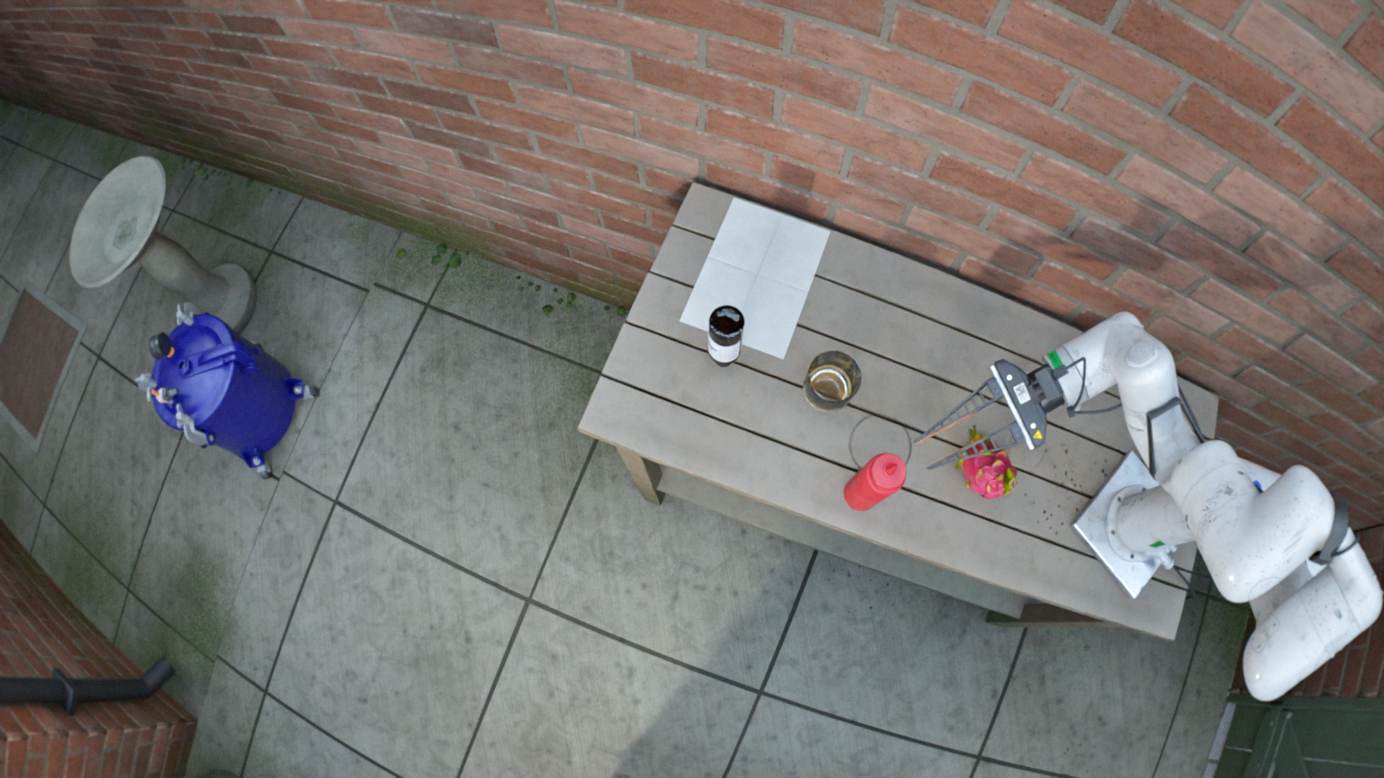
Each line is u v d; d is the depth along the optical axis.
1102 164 0.778
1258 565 0.485
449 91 1.210
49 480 1.766
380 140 1.501
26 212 2.131
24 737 0.851
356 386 1.873
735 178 1.165
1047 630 1.669
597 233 1.569
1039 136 0.790
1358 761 0.911
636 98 1.052
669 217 1.378
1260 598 0.577
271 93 1.440
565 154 1.293
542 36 0.975
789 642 1.678
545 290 1.954
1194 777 1.501
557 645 1.675
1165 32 0.552
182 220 2.061
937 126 0.860
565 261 1.786
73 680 1.139
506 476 1.801
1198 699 1.578
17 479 1.762
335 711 1.601
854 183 1.055
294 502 1.772
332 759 1.559
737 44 0.864
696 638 1.682
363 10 1.027
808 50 0.826
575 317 1.929
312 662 1.640
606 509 1.778
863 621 1.691
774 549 1.747
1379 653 1.008
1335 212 0.602
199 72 1.433
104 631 1.621
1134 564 0.978
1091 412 0.777
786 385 1.088
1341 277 0.683
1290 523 0.466
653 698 1.637
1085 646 1.650
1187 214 0.769
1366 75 0.425
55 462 1.787
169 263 1.584
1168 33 0.551
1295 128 0.546
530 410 1.853
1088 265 0.976
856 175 1.029
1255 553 0.489
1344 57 0.430
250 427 1.617
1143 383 0.683
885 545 1.016
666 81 0.987
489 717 1.615
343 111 1.412
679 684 1.648
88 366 1.897
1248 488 0.537
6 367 1.896
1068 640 1.658
